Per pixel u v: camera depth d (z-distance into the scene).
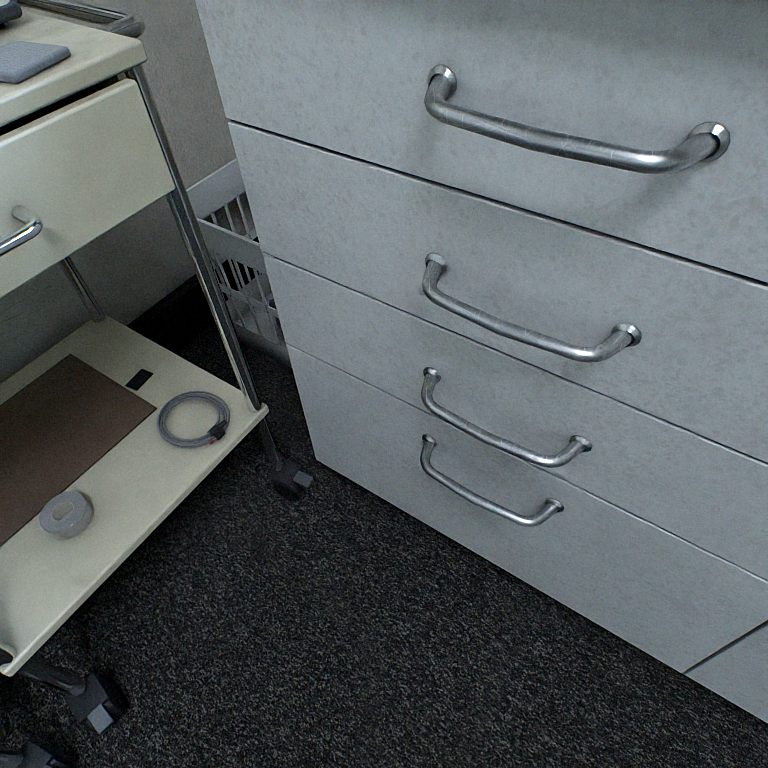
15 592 0.690
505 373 0.502
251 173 0.516
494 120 0.301
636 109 0.296
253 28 0.403
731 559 0.497
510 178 0.366
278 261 0.589
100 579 0.702
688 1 0.254
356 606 0.914
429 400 0.539
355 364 0.642
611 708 0.806
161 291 1.225
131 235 1.103
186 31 1.026
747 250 0.312
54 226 0.458
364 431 0.747
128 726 0.816
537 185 0.359
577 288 0.395
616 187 0.330
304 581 0.945
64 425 0.853
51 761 0.740
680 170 0.304
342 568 0.957
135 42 0.467
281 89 0.427
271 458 0.962
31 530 0.744
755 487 0.425
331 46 0.376
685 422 0.421
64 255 0.476
